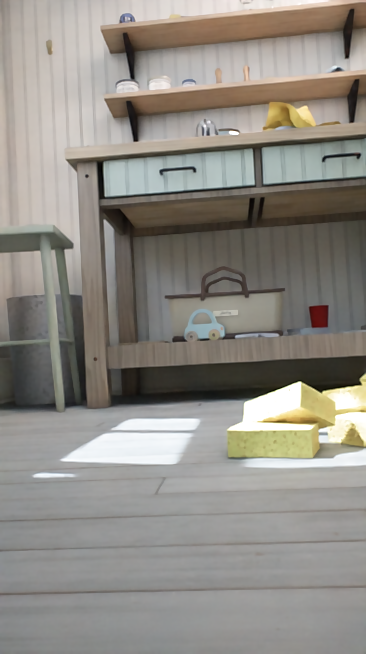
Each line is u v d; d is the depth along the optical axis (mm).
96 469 801
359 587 359
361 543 437
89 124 2672
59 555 447
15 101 2709
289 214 2347
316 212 2338
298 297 2548
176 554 435
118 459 873
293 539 455
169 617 329
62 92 2691
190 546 451
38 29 2717
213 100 2538
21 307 2231
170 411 1634
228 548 442
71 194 2663
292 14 2447
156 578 389
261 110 2605
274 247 2569
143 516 547
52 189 2672
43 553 454
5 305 2556
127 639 306
